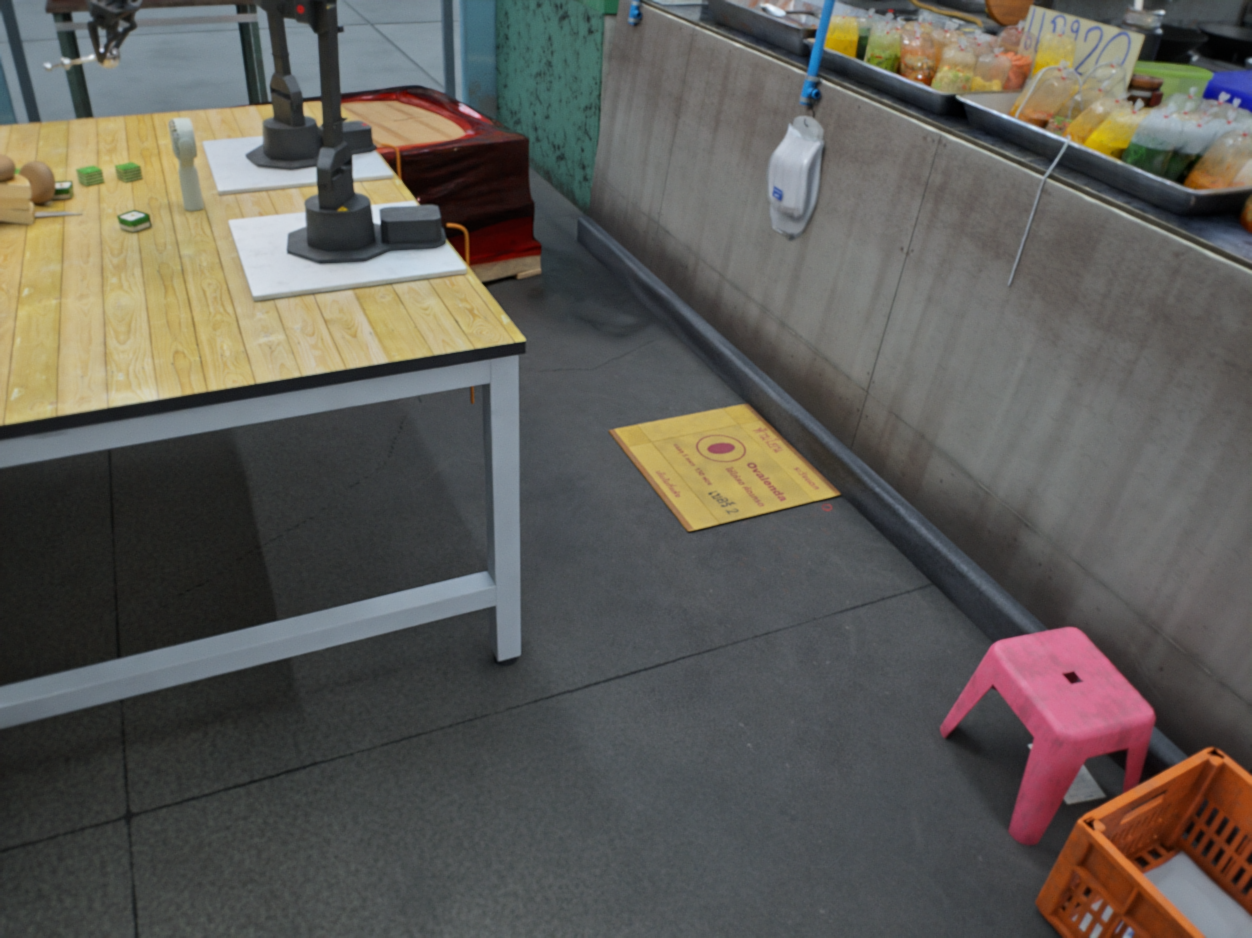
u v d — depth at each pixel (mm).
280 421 2782
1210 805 1668
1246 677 1695
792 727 1960
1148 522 1845
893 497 2459
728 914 1620
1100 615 1963
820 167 2623
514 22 4577
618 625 2175
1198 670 1779
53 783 1750
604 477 2640
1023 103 2201
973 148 2143
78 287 1725
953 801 1829
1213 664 1749
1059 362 1996
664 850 1714
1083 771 1900
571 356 3189
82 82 4219
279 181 2188
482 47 4884
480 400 2933
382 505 2486
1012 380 2110
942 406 2306
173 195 2122
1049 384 2024
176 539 2333
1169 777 1594
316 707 1936
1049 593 2075
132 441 1459
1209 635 1752
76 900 1568
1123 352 1860
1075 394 1968
